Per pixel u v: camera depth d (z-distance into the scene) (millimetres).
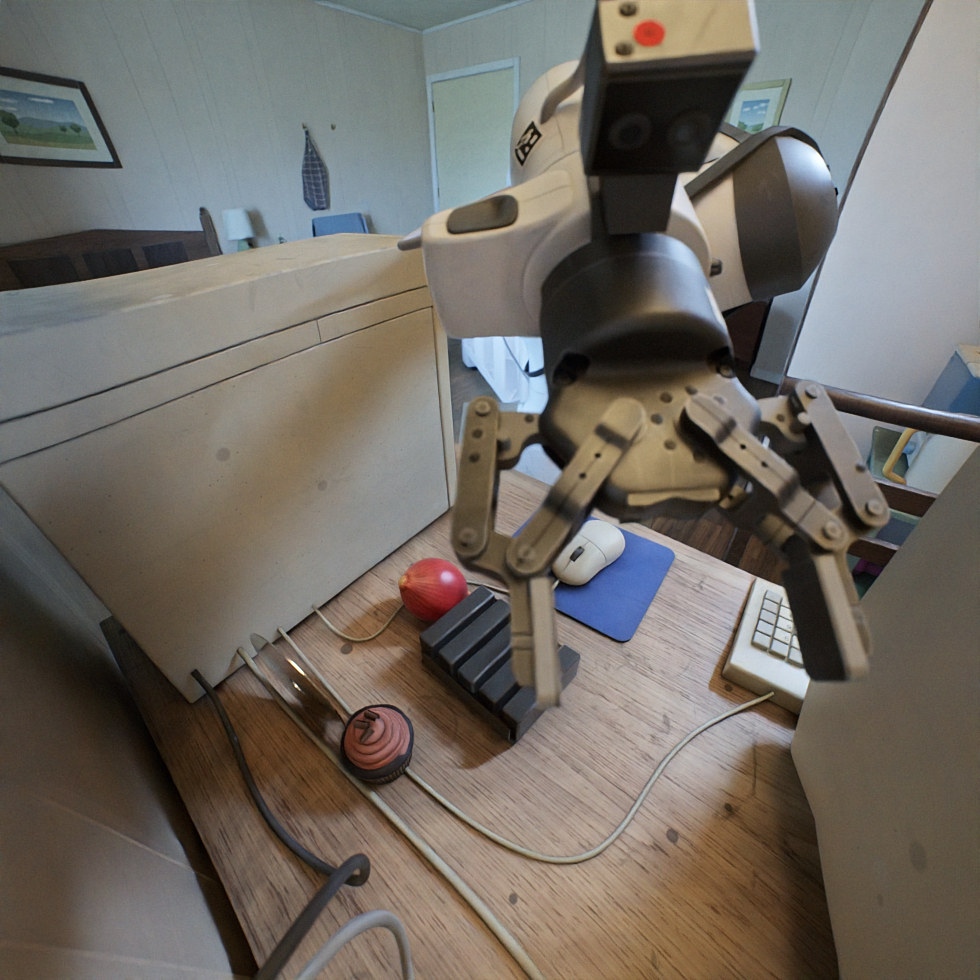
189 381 310
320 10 3063
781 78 2451
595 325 151
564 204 169
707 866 304
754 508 148
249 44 2821
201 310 300
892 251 1040
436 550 596
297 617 480
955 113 892
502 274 194
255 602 427
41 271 2419
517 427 166
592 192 163
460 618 452
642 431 153
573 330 158
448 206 4500
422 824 333
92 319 251
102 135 2439
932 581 213
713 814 331
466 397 2648
